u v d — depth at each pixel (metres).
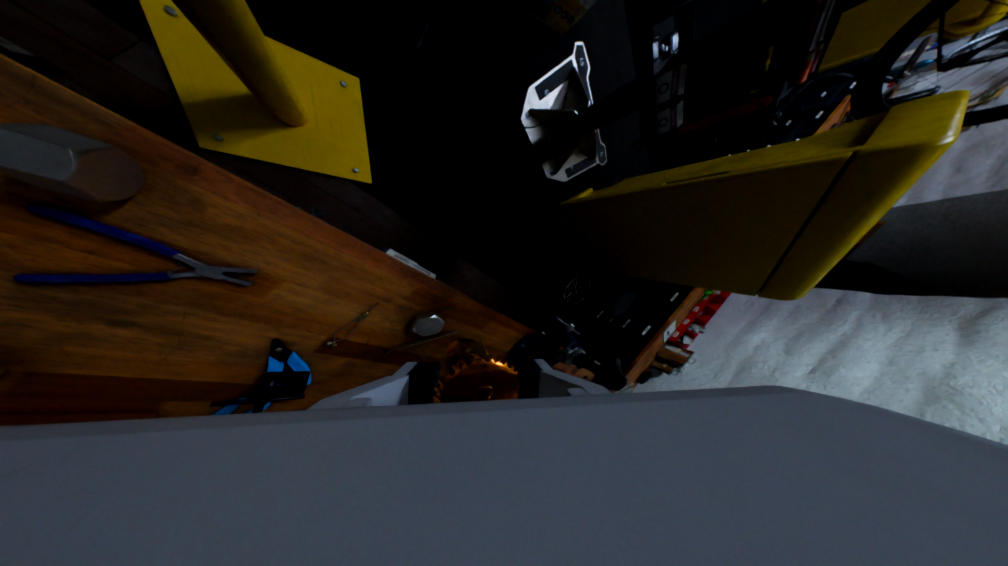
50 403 0.202
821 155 0.622
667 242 1.108
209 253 0.217
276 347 0.278
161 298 0.212
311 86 0.664
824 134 0.776
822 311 1.550
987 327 1.046
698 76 0.706
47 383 0.197
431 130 0.893
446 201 1.049
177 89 0.547
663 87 0.633
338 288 0.295
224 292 0.235
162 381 0.238
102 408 0.222
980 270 1.657
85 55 0.480
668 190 0.911
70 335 0.192
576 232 1.522
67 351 0.195
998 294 1.609
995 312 1.060
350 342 0.336
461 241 1.185
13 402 0.191
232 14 0.341
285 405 0.321
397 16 0.708
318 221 0.253
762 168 0.699
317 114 0.695
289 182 0.734
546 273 1.725
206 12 0.331
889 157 0.525
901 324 1.258
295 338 0.292
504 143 1.083
